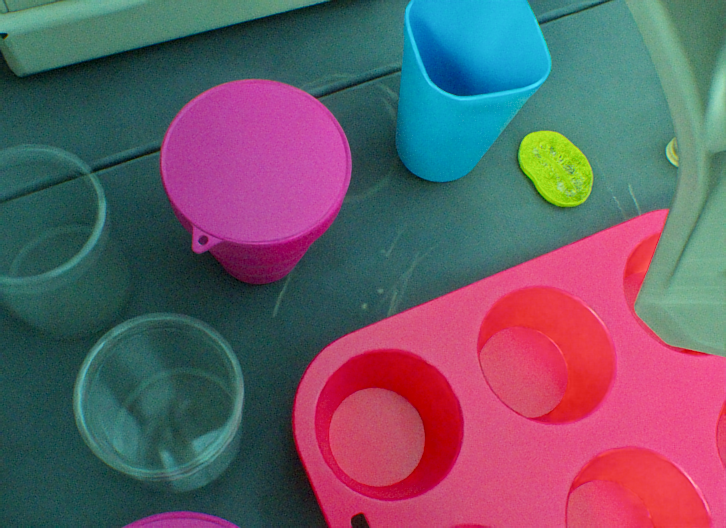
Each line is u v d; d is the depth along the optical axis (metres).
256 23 0.478
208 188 0.325
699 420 0.369
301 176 0.332
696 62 0.071
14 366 0.385
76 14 0.410
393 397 0.396
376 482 0.379
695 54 0.070
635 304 0.148
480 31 0.405
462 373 0.365
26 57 0.422
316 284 0.417
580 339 0.399
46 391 0.382
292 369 0.398
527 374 0.408
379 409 0.393
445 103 0.357
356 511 0.337
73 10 0.408
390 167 0.449
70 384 0.384
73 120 0.440
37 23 0.405
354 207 0.437
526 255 0.437
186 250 0.417
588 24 0.505
